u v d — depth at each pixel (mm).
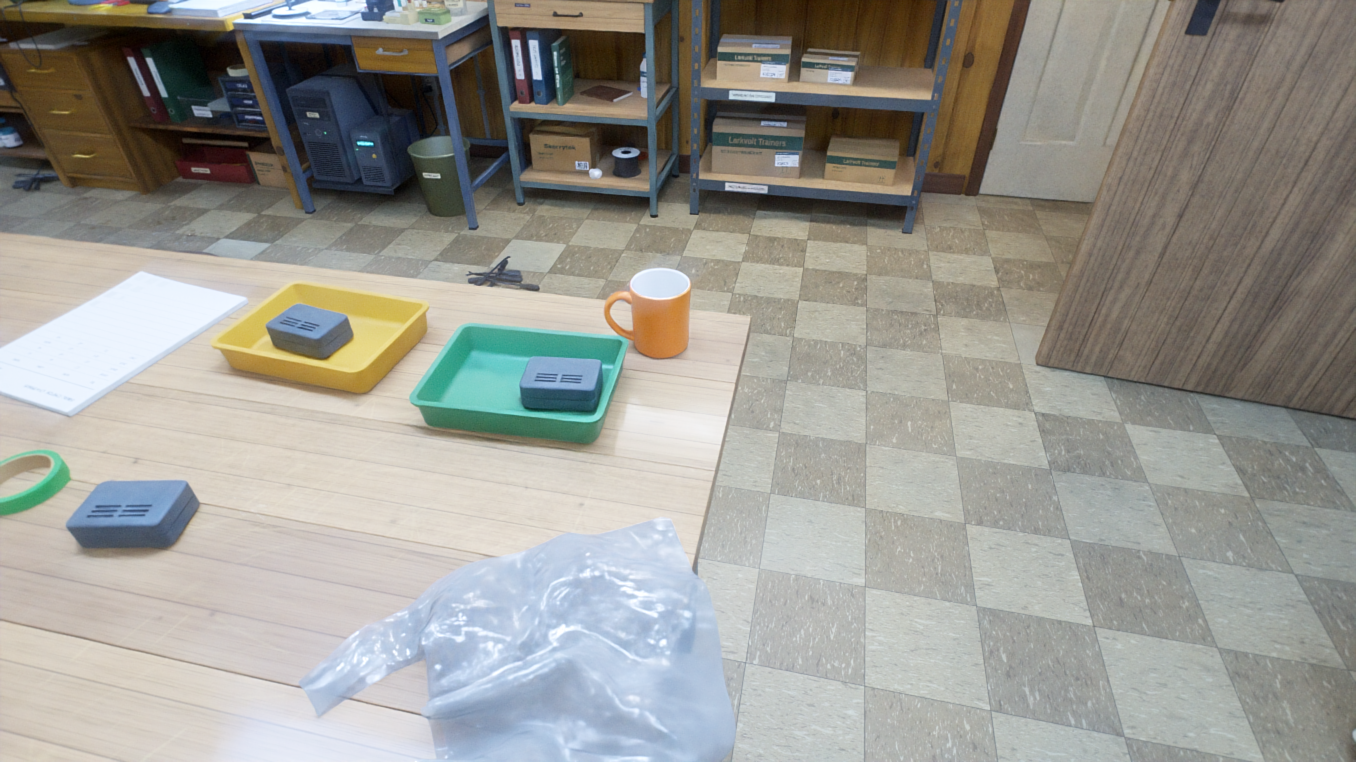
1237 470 1810
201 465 804
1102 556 1603
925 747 1276
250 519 741
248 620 647
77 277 1139
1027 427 1943
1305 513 1697
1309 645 1428
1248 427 1937
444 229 2906
